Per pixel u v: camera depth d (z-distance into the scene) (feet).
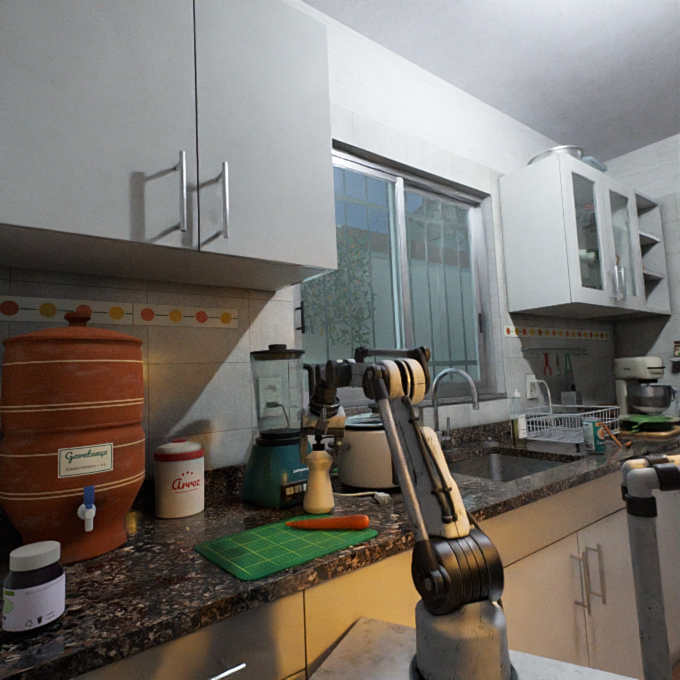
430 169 6.612
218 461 4.281
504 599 3.643
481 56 6.552
